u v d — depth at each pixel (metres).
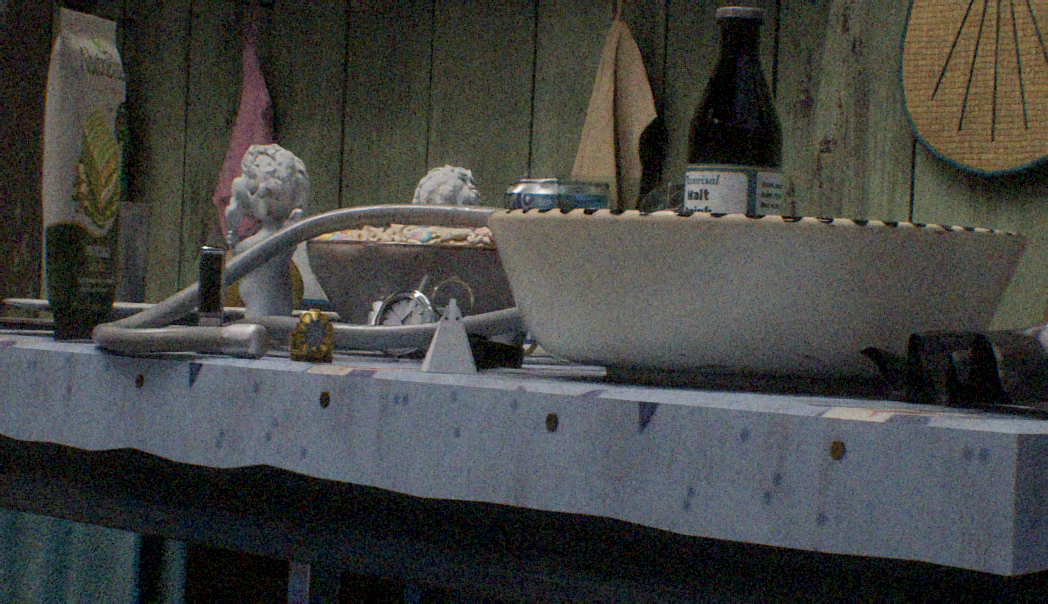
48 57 3.814
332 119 3.260
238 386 1.442
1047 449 1.032
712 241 1.260
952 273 1.291
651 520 1.180
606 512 1.202
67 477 1.663
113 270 1.722
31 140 3.843
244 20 3.424
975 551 1.035
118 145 1.722
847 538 1.086
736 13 1.846
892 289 1.276
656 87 2.806
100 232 1.702
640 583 1.249
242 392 1.438
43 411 1.602
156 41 3.589
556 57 2.934
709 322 1.275
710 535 1.150
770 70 2.675
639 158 2.823
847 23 2.597
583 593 1.280
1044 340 1.136
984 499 1.033
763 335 1.273
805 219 1.256
